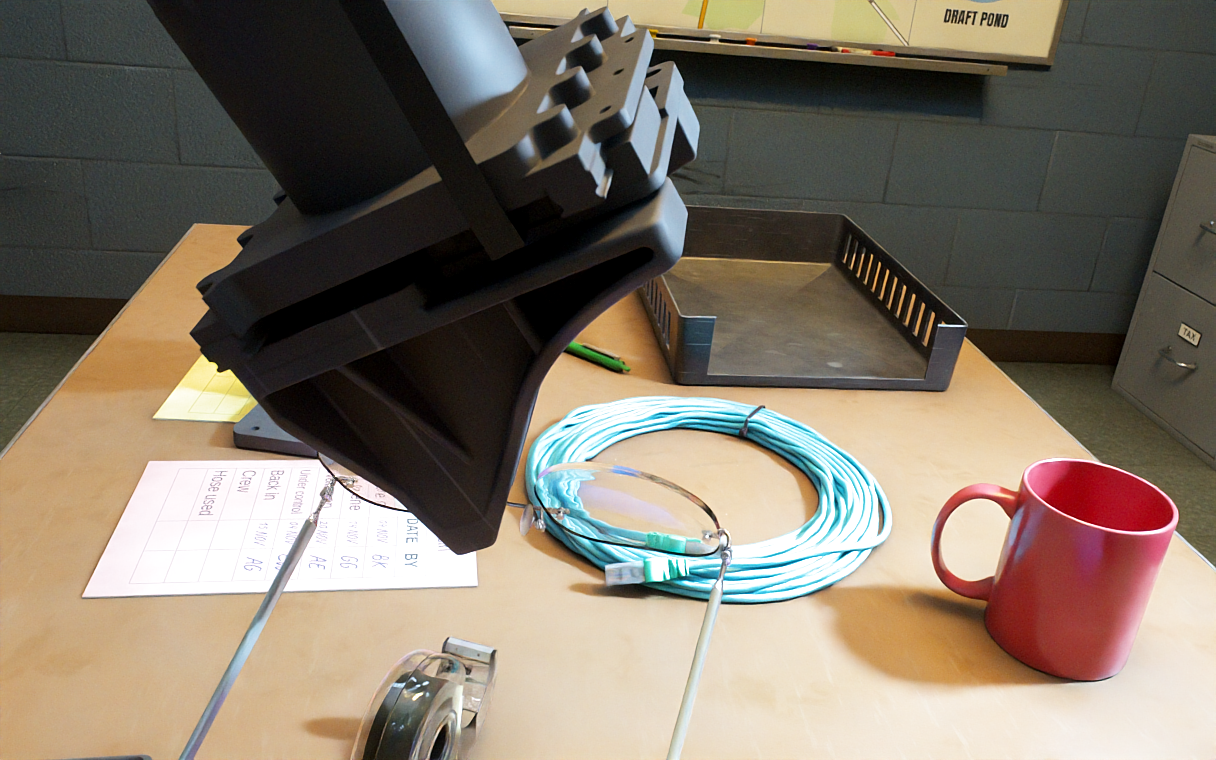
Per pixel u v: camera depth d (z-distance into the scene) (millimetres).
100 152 2434
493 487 257
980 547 693
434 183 186
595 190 183
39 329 2586
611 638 572
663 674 549
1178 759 527
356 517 653
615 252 193
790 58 2451
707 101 2582
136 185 2476
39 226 2485
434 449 251
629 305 1047
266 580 587
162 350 852
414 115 179
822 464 746
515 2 2405
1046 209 2837
